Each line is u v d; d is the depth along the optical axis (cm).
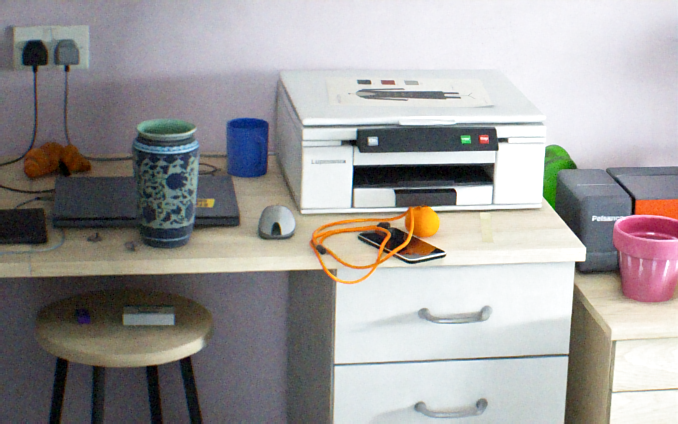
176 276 365.0
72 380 365.0
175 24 350.2
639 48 378.4
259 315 372.3
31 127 347.9
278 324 374.0
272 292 371.7
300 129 320.7
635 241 322.6
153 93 352.9
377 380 316.1
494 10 367.4
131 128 353.7
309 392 342.7
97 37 346.6
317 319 329.8
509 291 318.1
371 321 312.6
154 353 305.2
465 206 331.1
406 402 318.9
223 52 354.5
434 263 310.6
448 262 311.2
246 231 313.5
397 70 356.2
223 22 352.8
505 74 372.0
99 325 314.3
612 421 321.1
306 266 304.4
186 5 349.8
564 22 372.2
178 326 316.8
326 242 310.9
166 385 371.0
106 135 352.7
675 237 333.7
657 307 325.8
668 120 384.9
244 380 375.5
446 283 314.4
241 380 375.3
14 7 340.3
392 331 314.2
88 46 346.0
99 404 308.0
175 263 297.9
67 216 307.0
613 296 329.7
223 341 371.7
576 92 377.4
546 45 372.6
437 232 319.9
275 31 356.2
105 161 346.8
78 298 325.7
